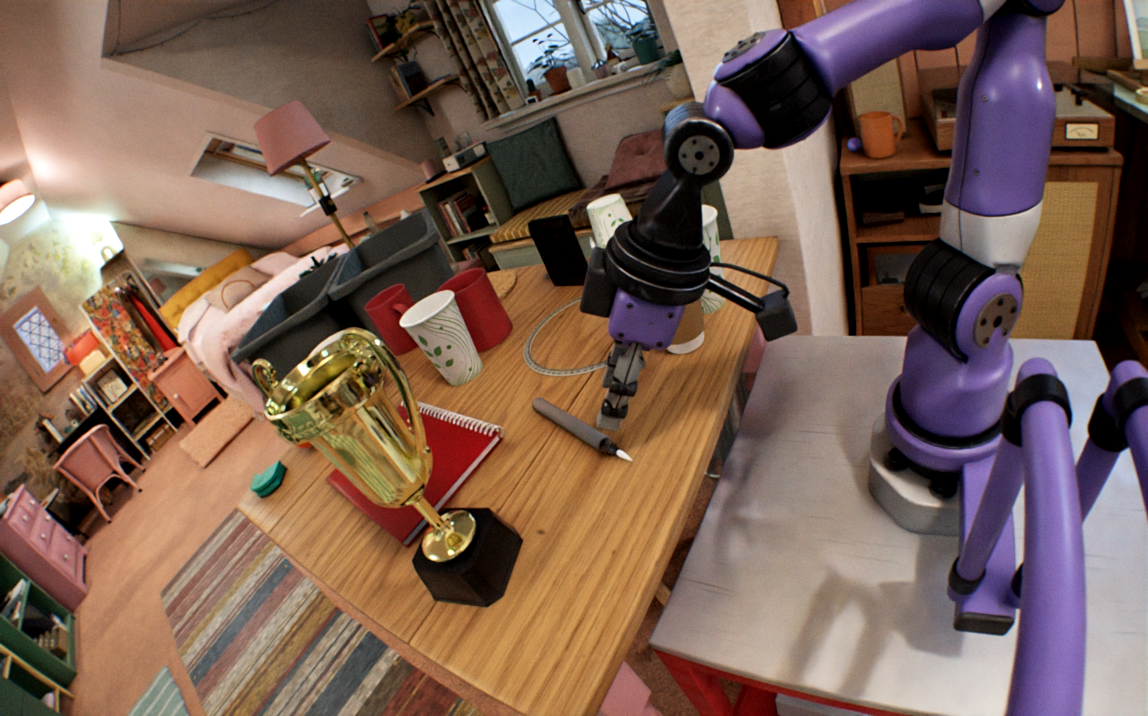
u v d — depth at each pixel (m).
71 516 3.189
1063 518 0.086
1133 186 0.717
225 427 3.237
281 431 0.243
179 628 1.545
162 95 1.621
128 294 3.423
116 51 1.273
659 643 0.389
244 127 2.064
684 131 0.221
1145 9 0.428
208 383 3.820
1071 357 0.398
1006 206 0.218
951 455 0.308
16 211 1.938
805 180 0.685
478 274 0.693
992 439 0.296
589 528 0.366
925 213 1.014
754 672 0.334
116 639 1.619
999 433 0.295
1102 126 0.557
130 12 1.112
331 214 2.068
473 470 0.472
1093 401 0.346
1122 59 0.603
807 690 0.307
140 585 1.940
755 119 0.213
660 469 0.387
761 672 0.332
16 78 1.117
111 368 3.449
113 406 3.356
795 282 0.679
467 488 0.459
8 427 2.708
